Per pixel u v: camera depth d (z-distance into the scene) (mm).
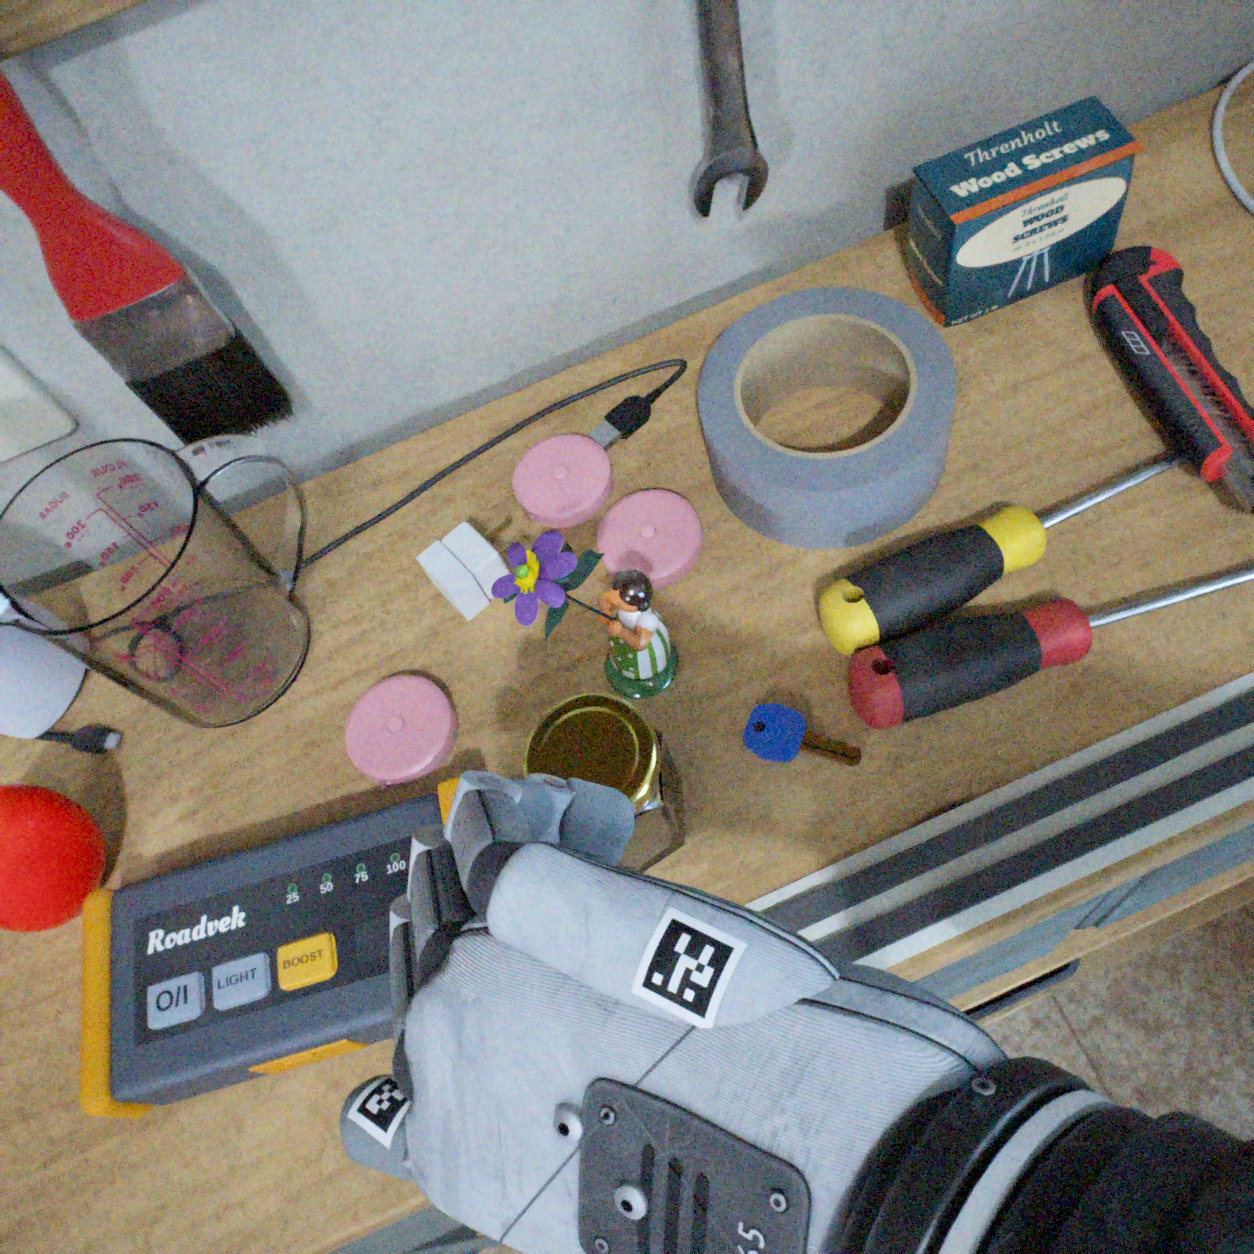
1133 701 432
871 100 522
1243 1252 116
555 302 550
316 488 553
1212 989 1186
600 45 445
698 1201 159
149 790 489
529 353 572
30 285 435
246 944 409
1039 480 485
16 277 430
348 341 520
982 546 446
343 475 554
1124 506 472
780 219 563
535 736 383
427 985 189
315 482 555
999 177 478
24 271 429
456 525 528
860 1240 142
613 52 450
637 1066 168
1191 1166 129
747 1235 154
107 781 494
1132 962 1212
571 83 454
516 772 463
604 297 560
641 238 537
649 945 172
